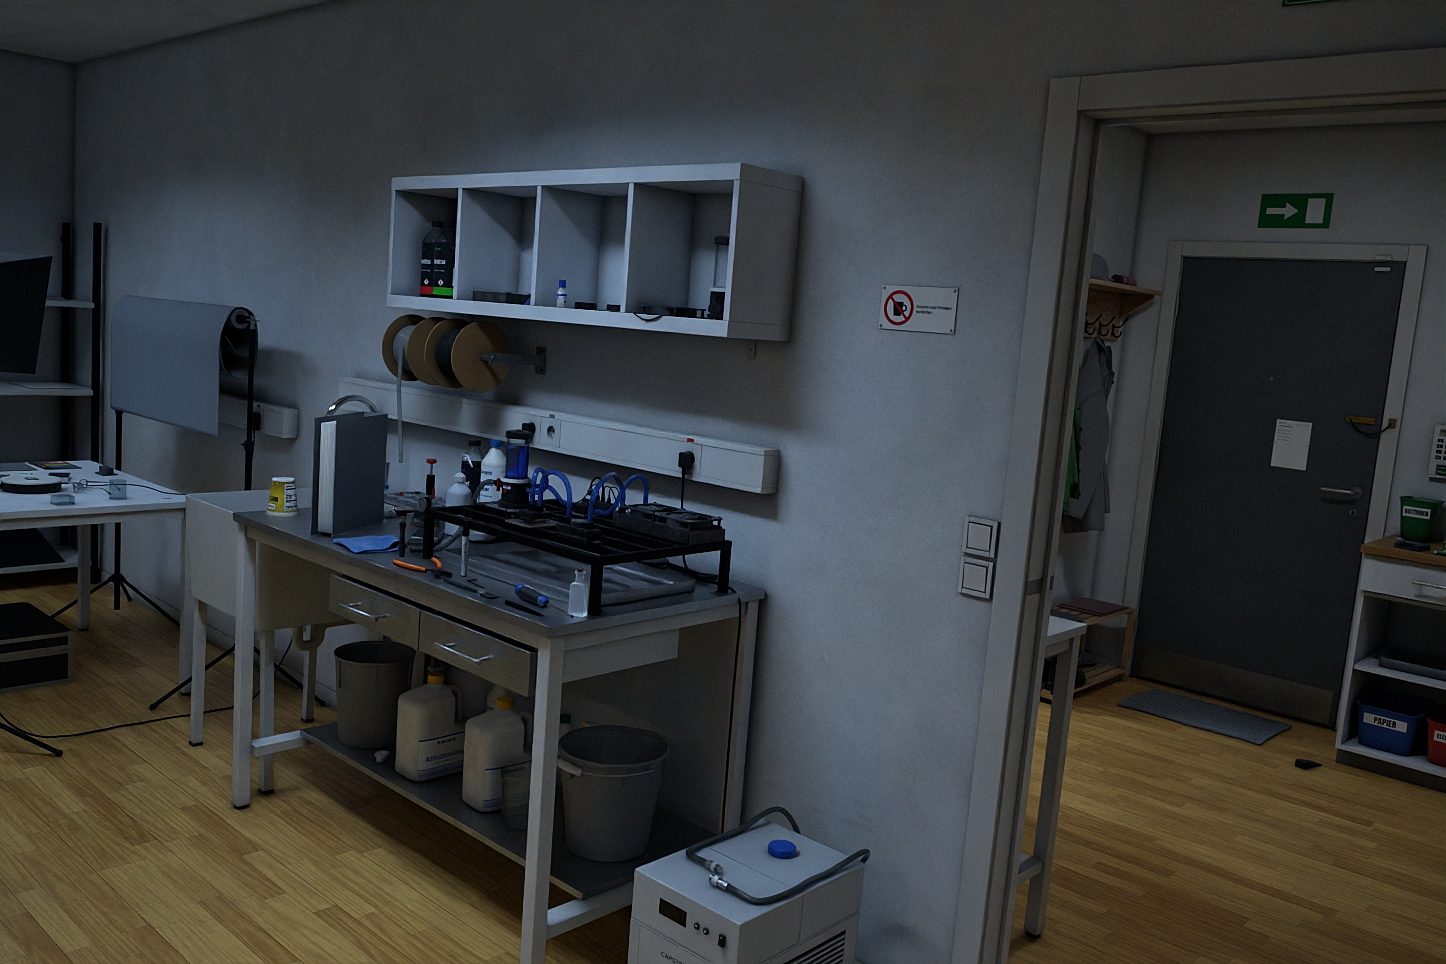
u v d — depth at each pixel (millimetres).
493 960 2821
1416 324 4857
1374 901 3499
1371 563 4554
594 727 3089
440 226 3694
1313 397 5140
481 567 2875
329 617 3719
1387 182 4905
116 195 5655
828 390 2823
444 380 3521
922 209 2625
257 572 3542
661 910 2439
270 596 3556
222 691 4528
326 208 4343
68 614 5374
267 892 3051
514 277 3575
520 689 2552
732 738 3001
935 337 2617
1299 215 5142
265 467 4750
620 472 3330
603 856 2895
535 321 3554
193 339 4507
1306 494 5177
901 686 2719
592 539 2707
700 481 3036
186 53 5077
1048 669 5369
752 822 2768
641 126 3212
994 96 2492
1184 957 3088
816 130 2813
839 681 2840
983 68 2507
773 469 2923
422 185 3521
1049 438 2465
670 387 3181
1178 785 4336
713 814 3144
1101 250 5397
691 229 3085
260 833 3377
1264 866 3689
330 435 3147
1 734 3933
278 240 4597
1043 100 2418
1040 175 2417
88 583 5124
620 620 2609
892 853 2757
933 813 2676
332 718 4338
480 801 3118
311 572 3639
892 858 2758
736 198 2689
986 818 2570
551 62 3452
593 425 3305
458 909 3045
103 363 5853
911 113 2632
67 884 3004
